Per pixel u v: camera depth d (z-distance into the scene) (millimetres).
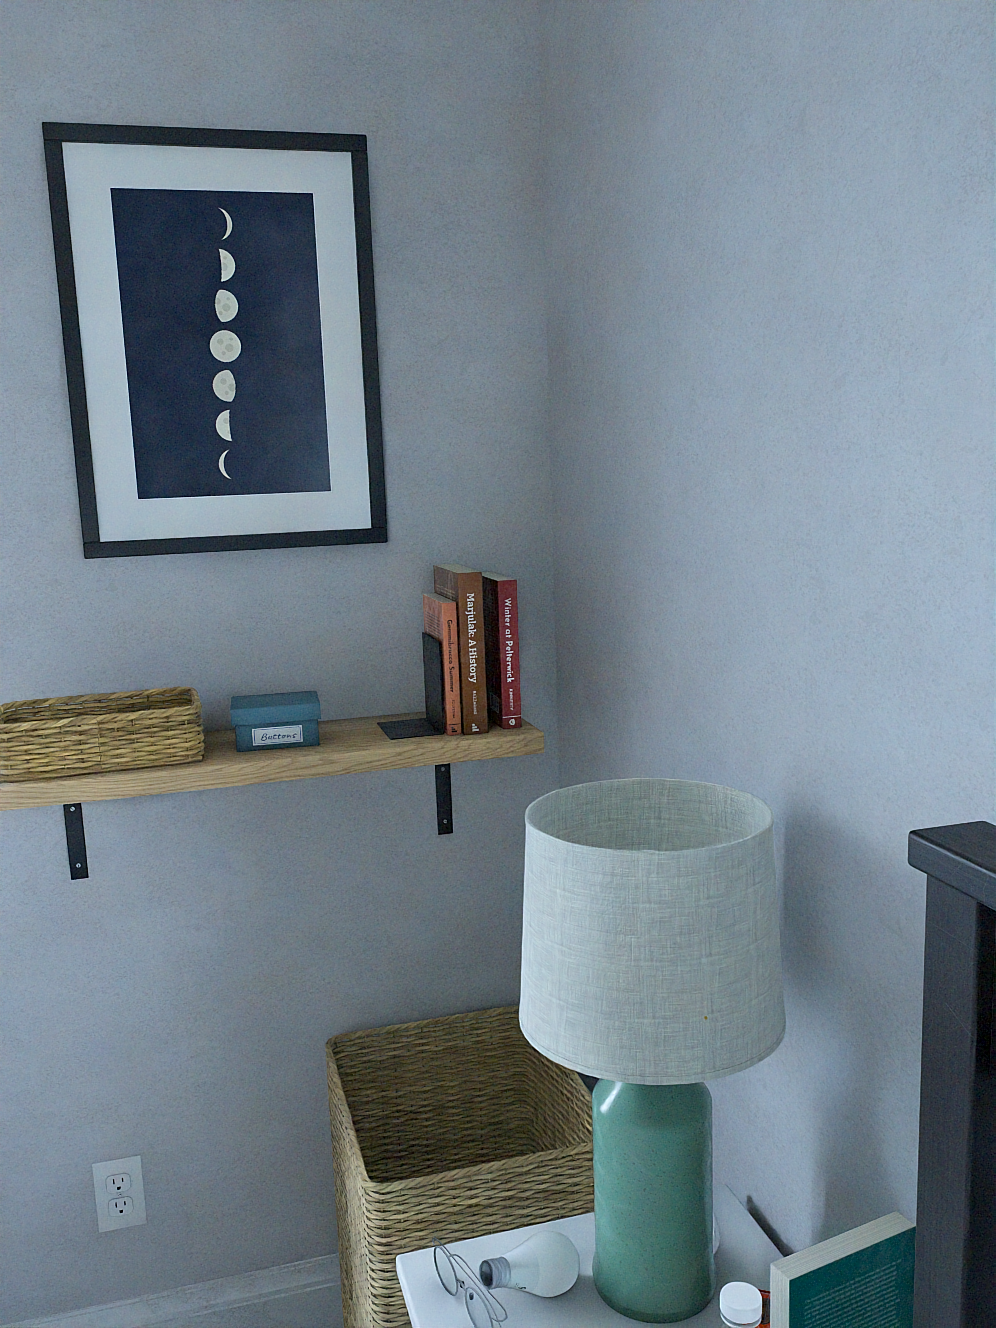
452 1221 1415
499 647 1597
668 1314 1087
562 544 1726
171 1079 1740
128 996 1702
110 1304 1765
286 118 1570
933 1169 762
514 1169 1426
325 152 1579
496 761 1802
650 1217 1074
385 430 1673
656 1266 1082
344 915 1773
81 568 1590
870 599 971
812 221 1009
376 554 1698
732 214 1145
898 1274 920
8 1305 1726
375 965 1800
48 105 1490
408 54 1600
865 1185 1054
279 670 1687
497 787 1809
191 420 1587
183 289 1557
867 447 958
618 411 1472
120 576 1605
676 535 1334
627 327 1422
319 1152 1825
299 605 1680
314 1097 1807
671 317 1299
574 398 1624
